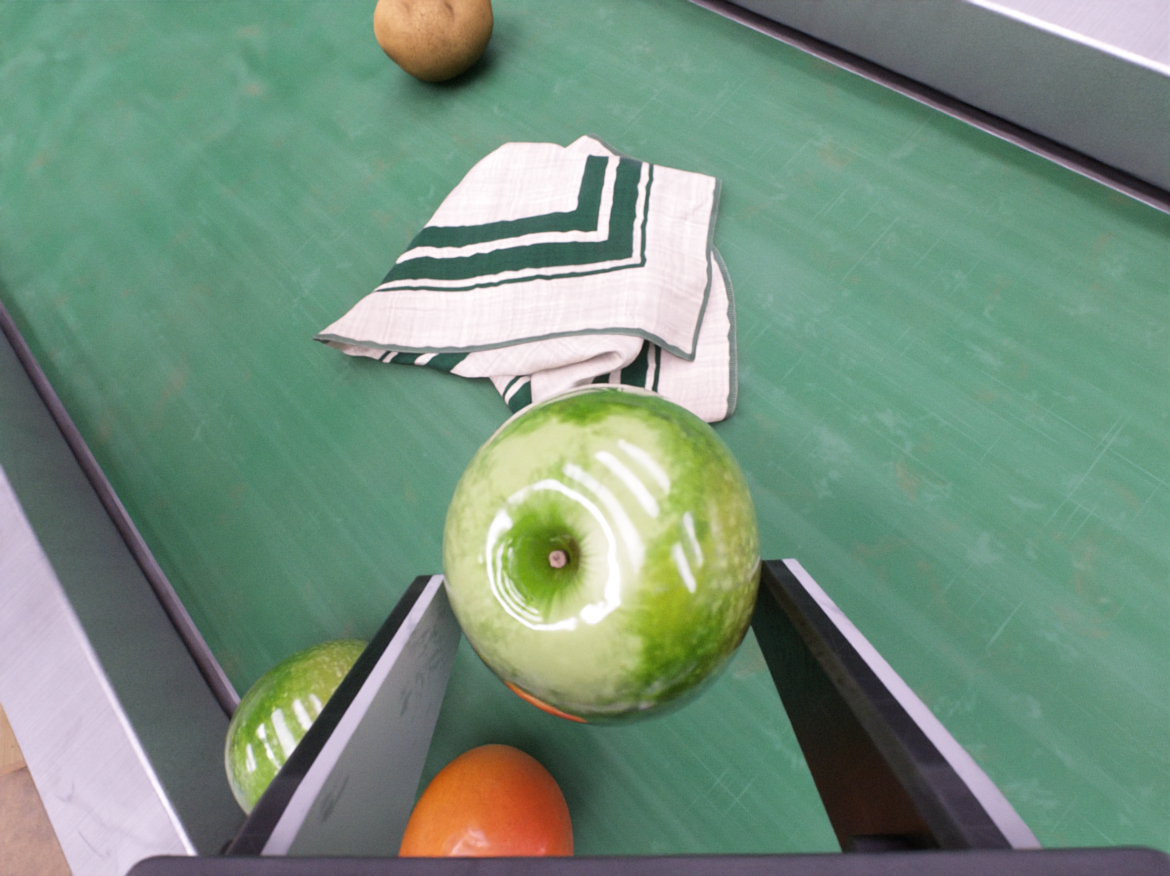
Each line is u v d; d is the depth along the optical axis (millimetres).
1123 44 209
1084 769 184
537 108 327
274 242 338
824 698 69
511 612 74
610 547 70
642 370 259
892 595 212
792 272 261
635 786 210
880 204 263
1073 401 219
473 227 286
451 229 289
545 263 264
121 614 248
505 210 282
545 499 75
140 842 193
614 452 75
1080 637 195
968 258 246
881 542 218
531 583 78
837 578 217
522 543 79
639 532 70
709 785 205
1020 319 233
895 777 52
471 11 304
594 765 215
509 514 78
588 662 70
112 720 209
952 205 255
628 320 235
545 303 262
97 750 207
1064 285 234
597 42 334
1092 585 199
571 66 332
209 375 316
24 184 413
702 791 205
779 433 239
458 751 226
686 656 71
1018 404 223
